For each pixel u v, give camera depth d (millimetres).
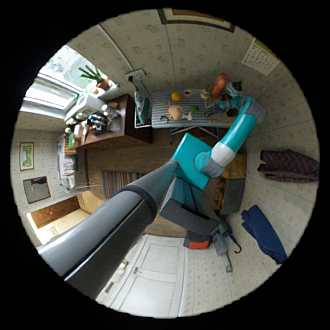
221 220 1242
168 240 1536
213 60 294
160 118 644
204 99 585
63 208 1453
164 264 925
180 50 263
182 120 632
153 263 942
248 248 471
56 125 735
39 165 562
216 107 438
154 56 317
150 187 103
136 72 430
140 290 347
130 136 849
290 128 193
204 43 170
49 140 781
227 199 987
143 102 610
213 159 344
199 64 366
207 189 1458
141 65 388
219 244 988
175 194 324
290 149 227
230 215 1208
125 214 53
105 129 653
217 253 885
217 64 319
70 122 735
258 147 682
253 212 577
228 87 389
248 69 227
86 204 2068
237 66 258
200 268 740
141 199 79
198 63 358
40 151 578
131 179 1671
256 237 364
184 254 1121
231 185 969
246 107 192
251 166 831
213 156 341
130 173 1663
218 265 688
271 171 392
